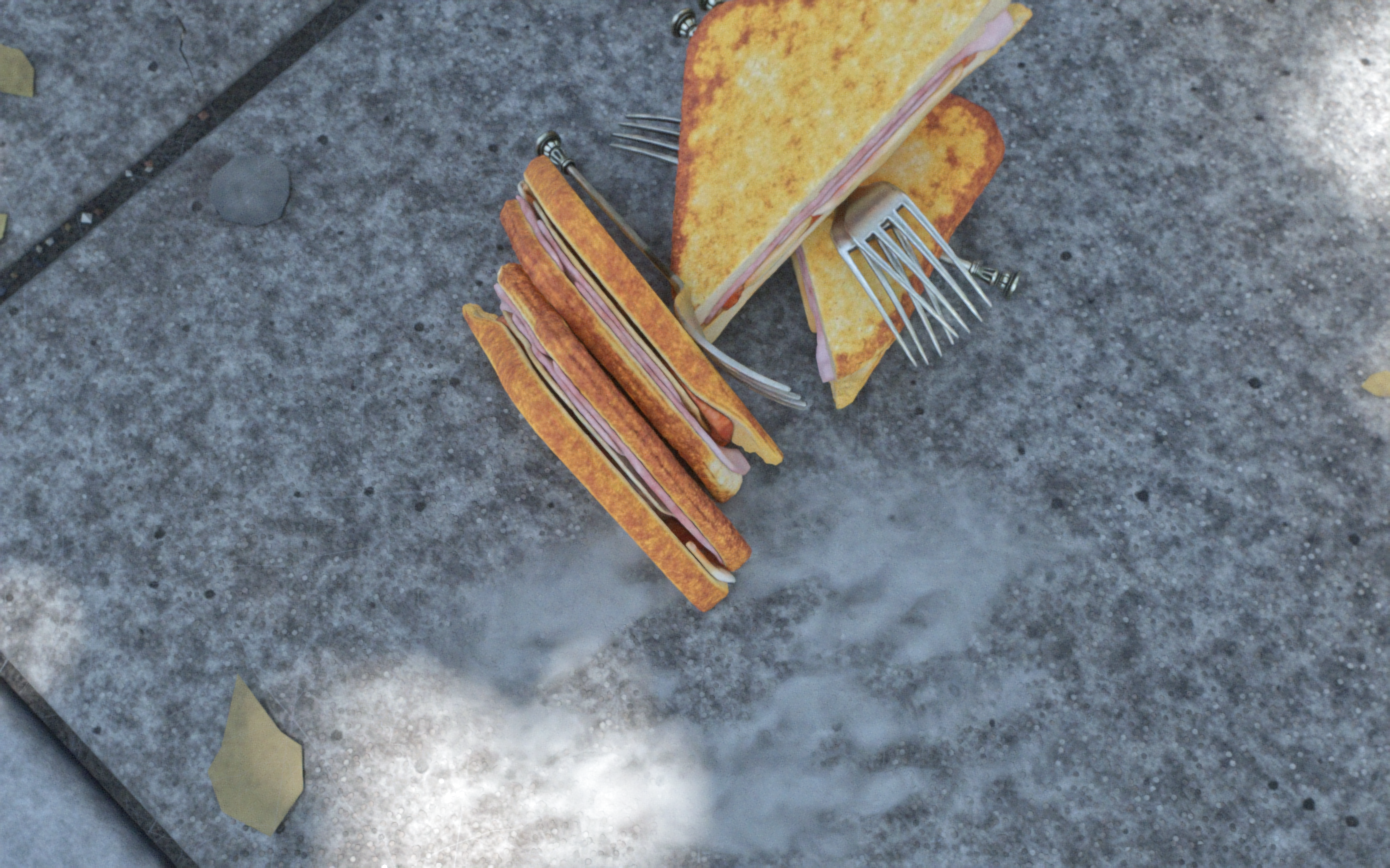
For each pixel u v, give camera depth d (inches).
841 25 16.14
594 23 20.06
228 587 17.79
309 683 17.44
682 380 16.81
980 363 18.58
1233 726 17.24
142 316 18.83
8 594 17.78
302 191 19.34
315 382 18.56
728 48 16.98
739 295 17.80
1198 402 18.41
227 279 18.98
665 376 16.69
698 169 17.31
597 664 17.49
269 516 18.05
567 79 19.81
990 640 17.55
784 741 17.21
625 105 19.69
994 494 18.08
